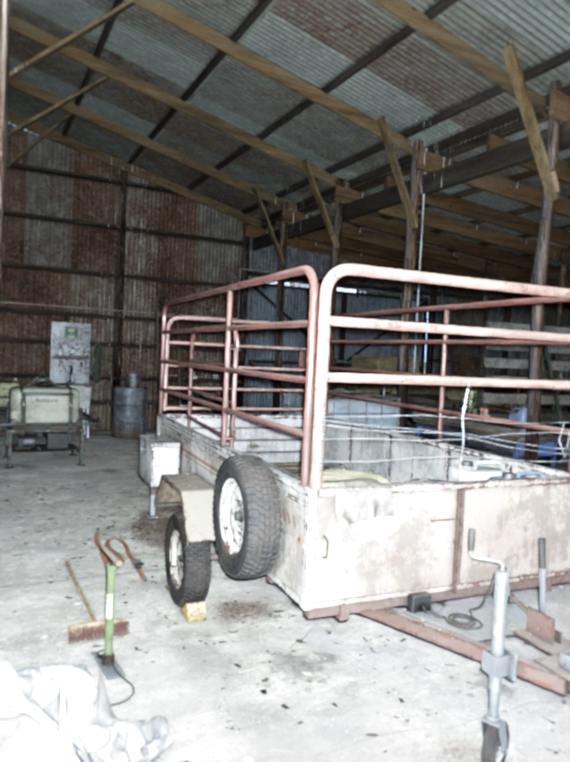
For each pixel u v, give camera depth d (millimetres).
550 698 2983
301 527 2640
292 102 7660
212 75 7526
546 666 2312
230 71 7358
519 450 6328
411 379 2704
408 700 2907
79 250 11029
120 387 10760
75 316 11085
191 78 7723
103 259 11227
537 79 5994
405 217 9605
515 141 6270
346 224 11200
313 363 2593
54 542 4974
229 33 6615
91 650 3241
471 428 6842
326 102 7089
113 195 11224
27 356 10778
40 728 1898
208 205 11838
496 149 6500
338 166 8958
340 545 2638
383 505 2683
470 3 5250
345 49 6330
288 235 10883
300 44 6444
